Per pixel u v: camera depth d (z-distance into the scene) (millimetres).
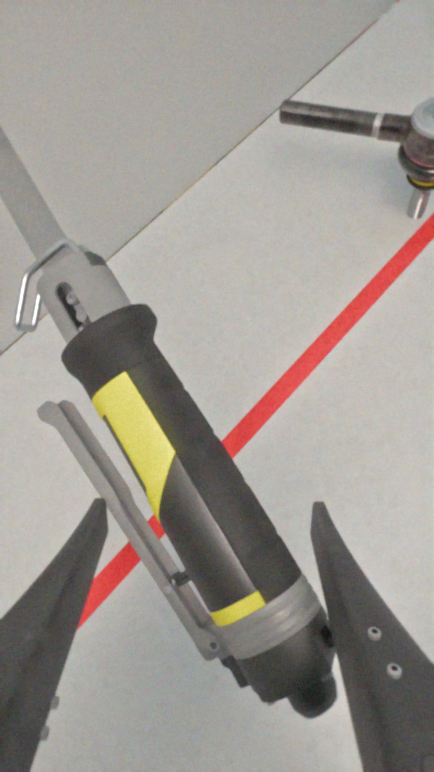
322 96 533
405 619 312
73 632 125
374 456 359
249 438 378
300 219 464
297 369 397
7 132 335
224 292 440
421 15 567
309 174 487
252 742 296
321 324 412
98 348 149
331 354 399
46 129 354
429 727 86
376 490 348
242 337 418
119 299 157
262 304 429
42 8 308
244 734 298
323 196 472
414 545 330
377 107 514
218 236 469
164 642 326
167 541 353
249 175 498
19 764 93
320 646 134
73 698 319
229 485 142
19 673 96
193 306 438
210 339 421
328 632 138
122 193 442
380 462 356
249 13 430
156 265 465
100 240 455
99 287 155
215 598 139
